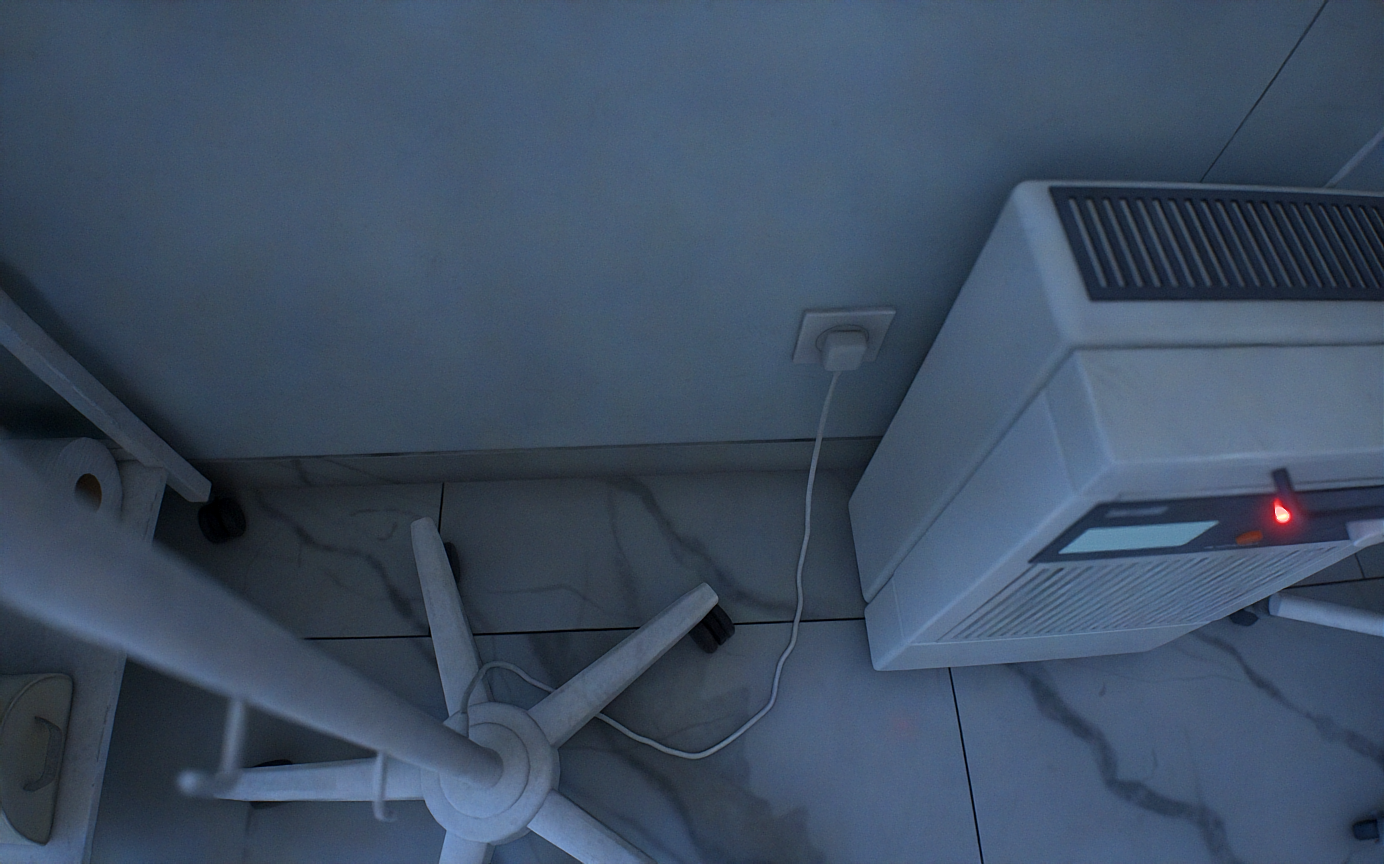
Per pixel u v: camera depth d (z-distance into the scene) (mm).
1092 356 447
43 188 545
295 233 610
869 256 667
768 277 686
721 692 897
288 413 852
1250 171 587
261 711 878
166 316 691
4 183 536
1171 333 457
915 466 730
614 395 850
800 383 845
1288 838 815
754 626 933
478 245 634
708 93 515
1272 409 432
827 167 577
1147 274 472
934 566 689
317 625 926
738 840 825
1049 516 486
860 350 737
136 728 863
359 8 447
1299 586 958
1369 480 462
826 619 939
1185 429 425
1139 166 583
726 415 900
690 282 687
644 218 615
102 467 781
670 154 560
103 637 217
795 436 954
